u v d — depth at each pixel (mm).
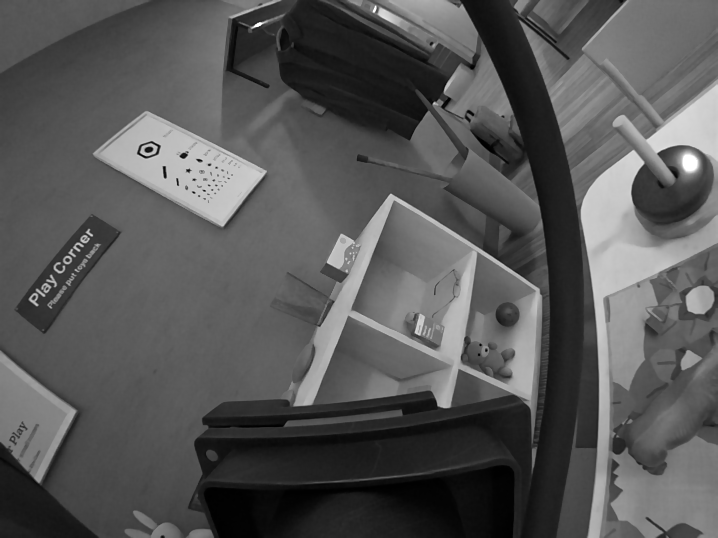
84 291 733
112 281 781
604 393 240
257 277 973
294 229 1101
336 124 1450
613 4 1193
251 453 79
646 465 150
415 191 1441
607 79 1099
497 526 70
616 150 927
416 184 1467
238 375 823
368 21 1046
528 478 75
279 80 1459
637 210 261
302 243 1089
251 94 1335
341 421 93
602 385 247
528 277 1167
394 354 812
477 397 905
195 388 761
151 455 638
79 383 632
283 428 87
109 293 764
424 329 865
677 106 677
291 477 65
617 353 247
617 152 919
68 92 957
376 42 1072
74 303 707
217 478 66
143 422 666
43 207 759
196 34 1417
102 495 538
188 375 768
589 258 341
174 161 1016
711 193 188
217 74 1319
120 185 908
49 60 976
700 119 223
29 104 858
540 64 1948
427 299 1116
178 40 1342
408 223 975
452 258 1035
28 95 869
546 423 51
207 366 800
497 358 951
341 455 74
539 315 988
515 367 923
